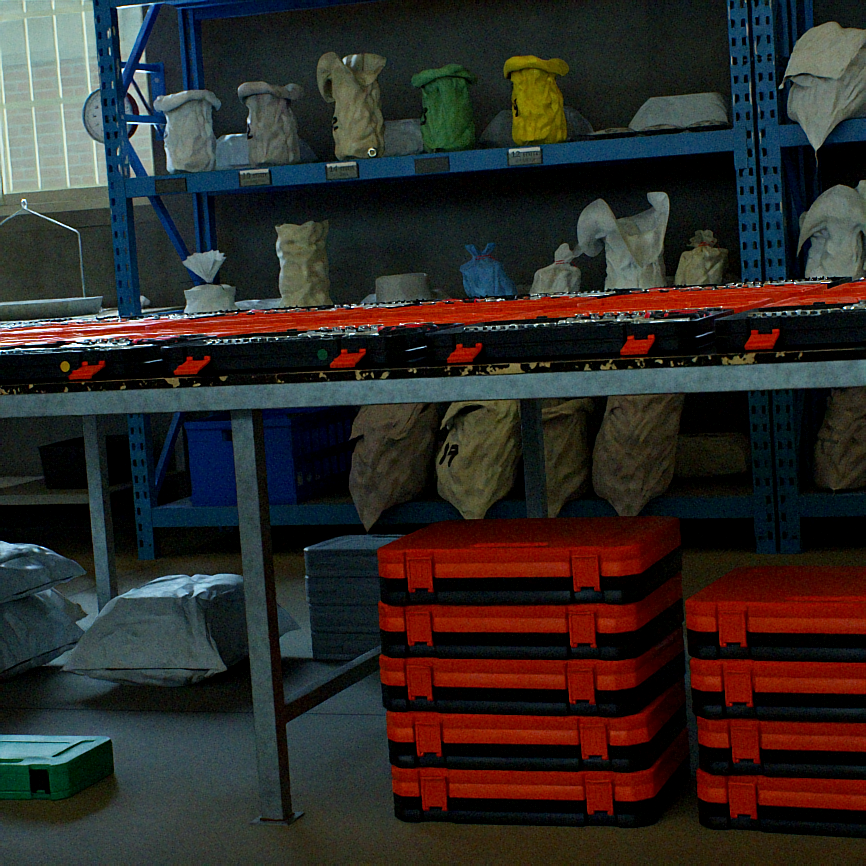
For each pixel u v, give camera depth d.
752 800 3.292
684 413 6.580
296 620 5.380
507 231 6.798
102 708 4.507
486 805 3.437
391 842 3.380
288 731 4.183
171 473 7.143
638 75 6.592
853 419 5.837
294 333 3.794
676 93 6.476
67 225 7.343
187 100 6.419
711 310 3.486
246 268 7.131
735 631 3.274
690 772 3.636
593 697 3.350
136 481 6.598
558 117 6.094
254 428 3.474
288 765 3.557
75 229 7.341
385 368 3.307
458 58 6.789
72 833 3.558
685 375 3.126
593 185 6.682
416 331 3.522
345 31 6.913
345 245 6.997
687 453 6.344
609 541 3.376
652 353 3.232
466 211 6.838
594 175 6.677
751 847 3.224
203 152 6.488
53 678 4.859
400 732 3.471
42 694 4.692
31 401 3.516
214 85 7.097
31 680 4.853
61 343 3.963
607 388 3.169
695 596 3.346
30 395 3.516
